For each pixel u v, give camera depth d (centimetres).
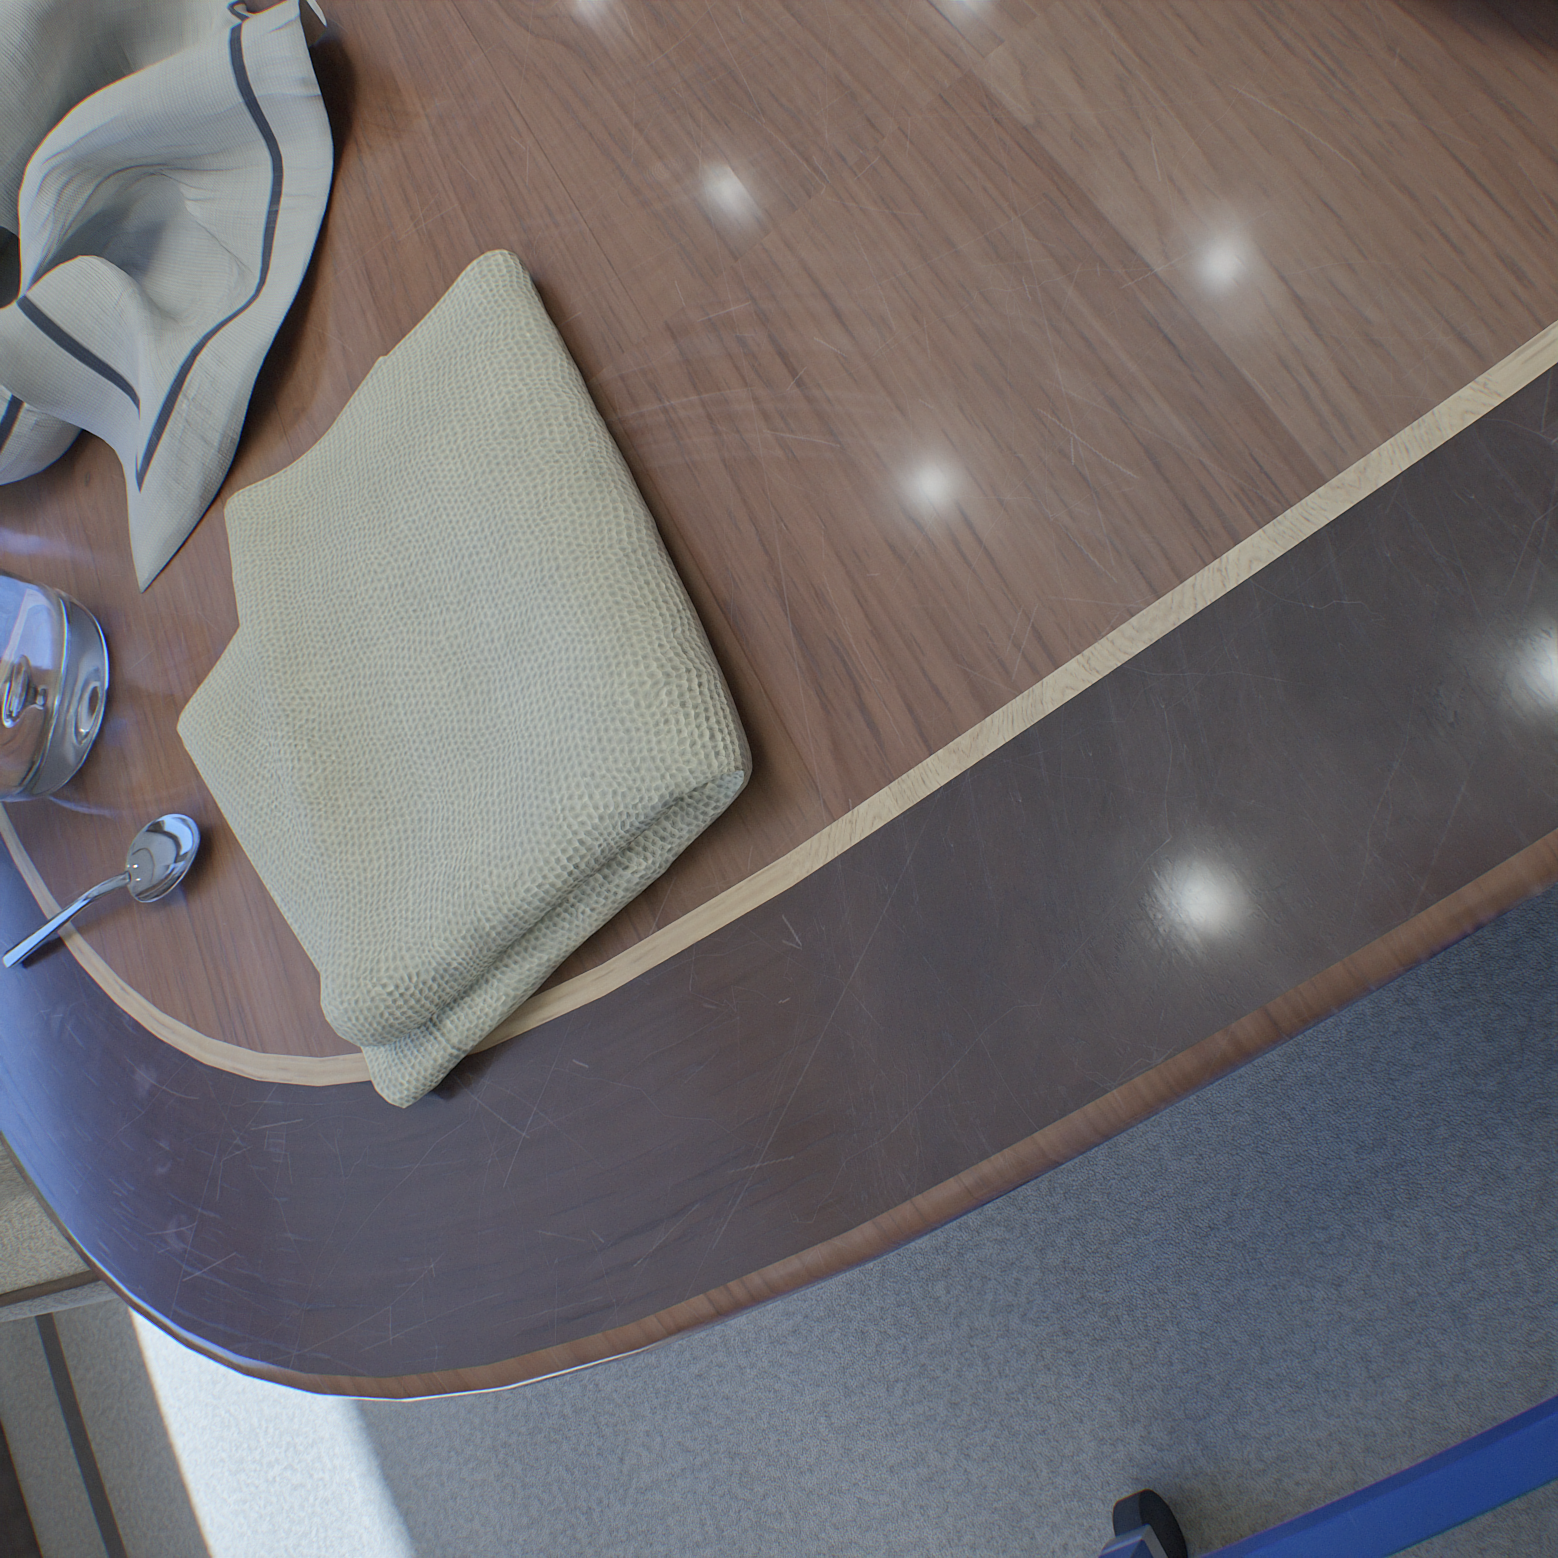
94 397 36.9
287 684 29.6
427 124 33.7
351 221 34.7
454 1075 28.0
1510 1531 74.4
